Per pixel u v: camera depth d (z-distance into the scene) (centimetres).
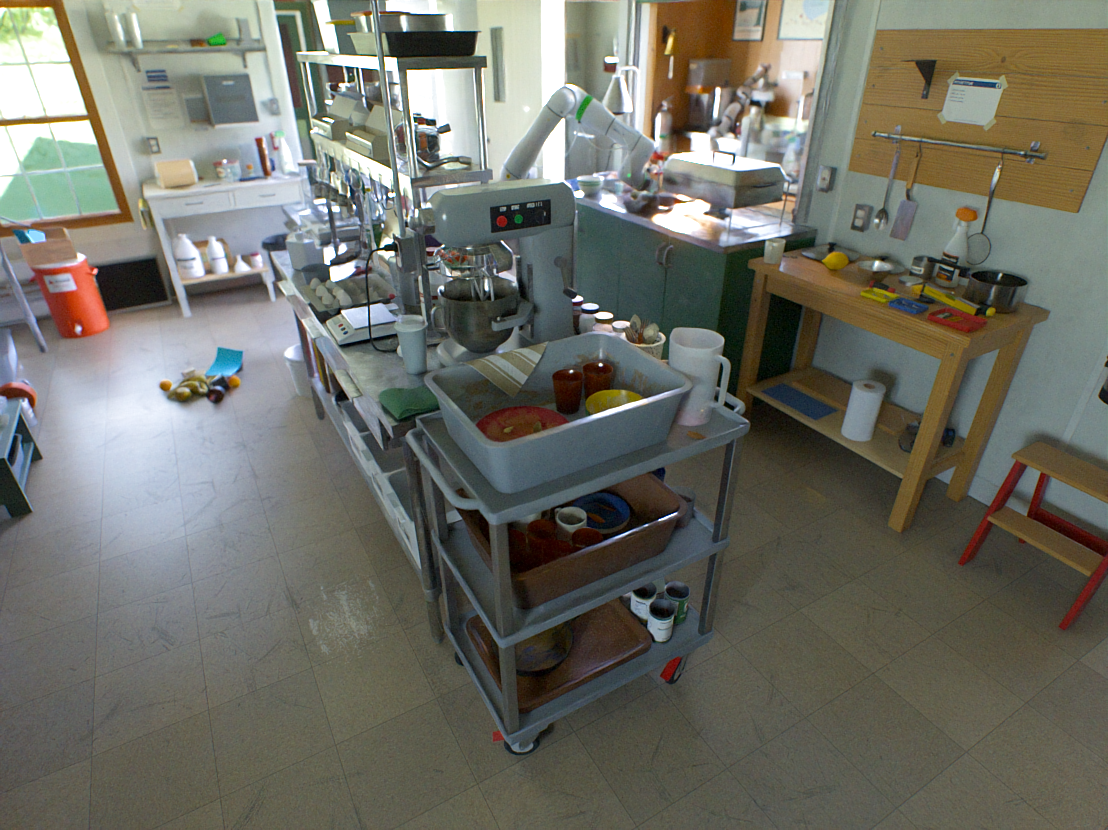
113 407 353.5
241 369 389.8
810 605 226.8
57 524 267.8
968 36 232.8
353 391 190.1
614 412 136.3
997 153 234.8
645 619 198.6
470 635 191.0
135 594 233.6
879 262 264.1
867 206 282.5
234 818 165.8
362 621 222.2
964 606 225.5
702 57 645.7
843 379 323.1
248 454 312.3
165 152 461.8
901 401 298.1
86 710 192.8
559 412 165.8
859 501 277.0
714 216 320.3
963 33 233.9
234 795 170.9
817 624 219.4
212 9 439.3
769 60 601.4
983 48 229.7
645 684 199.7
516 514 130.5
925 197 263.9
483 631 194.5
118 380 381.7
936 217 262.2
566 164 527.7
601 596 157.7
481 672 184.7
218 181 461.0
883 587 233.7
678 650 188.1
